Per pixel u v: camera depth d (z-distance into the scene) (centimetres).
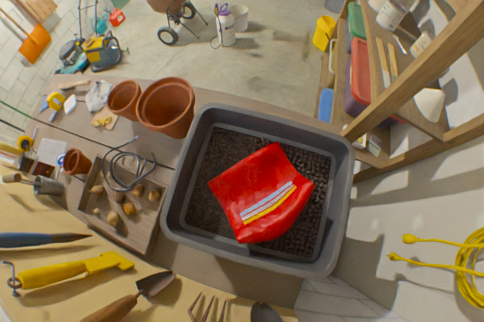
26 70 114.4
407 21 59.3
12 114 115.9
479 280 20.7
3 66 81.6
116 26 188.3
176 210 37.0
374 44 52.2
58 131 55.4
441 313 28.1
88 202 48.2
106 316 15.5
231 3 187.7
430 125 44.7
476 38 12.6
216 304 35.3
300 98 151.8
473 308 18.6
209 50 166.4
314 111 148.9
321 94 131.1
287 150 41.5
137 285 27.7
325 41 152.3
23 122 135.8
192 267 45.1
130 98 52.2
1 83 87.3
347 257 98.8
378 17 54.4
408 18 60.3
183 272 44.7
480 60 25.8
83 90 59.3
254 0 189.0
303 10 183.9
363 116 55.3
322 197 39.8
